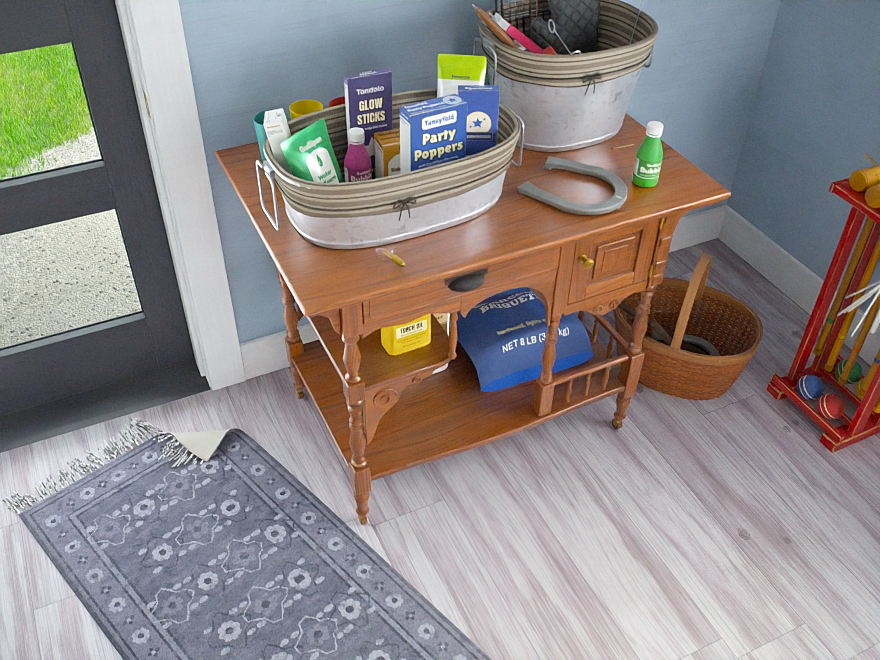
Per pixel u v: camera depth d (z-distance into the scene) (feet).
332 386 7.133
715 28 7.964
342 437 6.722
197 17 5.870
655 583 6.475
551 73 5.783
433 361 6.038
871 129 7.595
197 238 6.851
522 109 6.085
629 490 7.126
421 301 5.538
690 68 8.133
